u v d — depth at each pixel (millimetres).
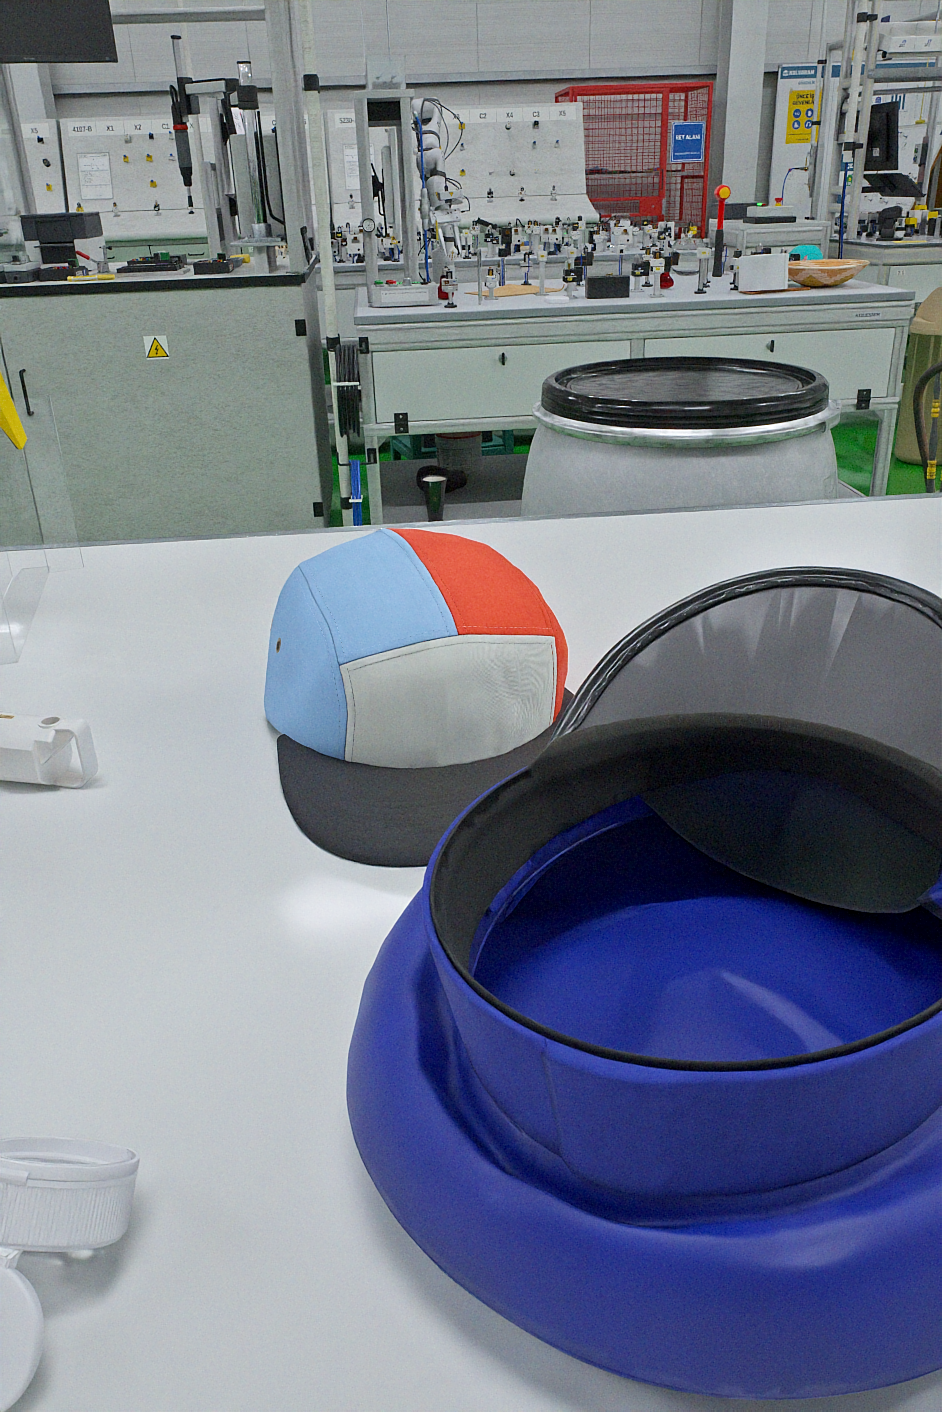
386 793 524
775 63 9437
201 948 438
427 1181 282
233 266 3534
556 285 3970
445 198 3814
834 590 419
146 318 3338
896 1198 256
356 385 3120
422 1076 302
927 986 398
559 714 594
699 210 10047
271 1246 314
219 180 5064
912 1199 256
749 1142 247
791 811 434
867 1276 246
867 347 3445
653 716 414
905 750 379
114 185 7473
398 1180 292
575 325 3335
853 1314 245
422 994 341
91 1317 296
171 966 429
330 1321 293
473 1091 300
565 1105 252
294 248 3285
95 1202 294
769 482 1474
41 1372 283
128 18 3792
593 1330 255
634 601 779
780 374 1669
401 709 529
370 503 3519
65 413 3438
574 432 1514
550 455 1580
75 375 3392
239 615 780
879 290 3431
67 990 418
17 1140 320
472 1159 275
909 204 7474
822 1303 244
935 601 395
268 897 468
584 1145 255
